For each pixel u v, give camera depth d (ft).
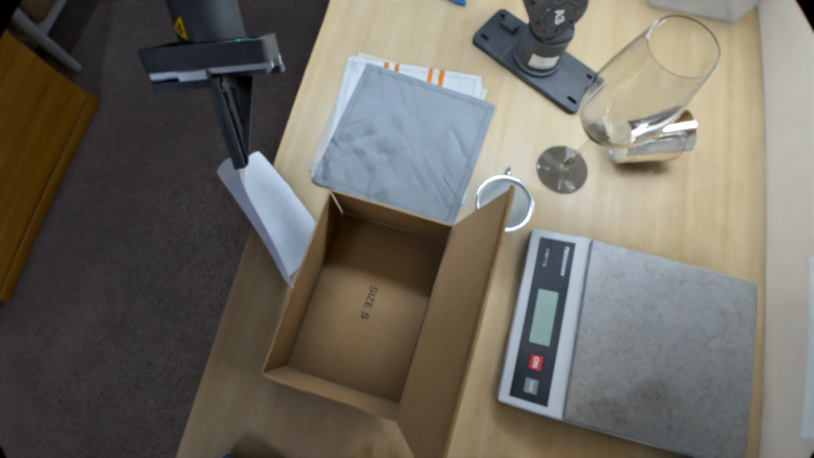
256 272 1.499
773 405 1.341
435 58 1.731
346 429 1.365
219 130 4.835
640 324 1.323
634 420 1.249
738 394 1.267
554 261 1.421
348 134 1.625
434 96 1.668
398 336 1.434
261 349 1.430
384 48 1.744
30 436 3.972
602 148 1.625
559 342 1.336
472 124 1.636
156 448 3.960
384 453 1.346
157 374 4.136
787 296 1.389
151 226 4.535
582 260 1.397
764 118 1.664
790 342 1.334
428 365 1.014
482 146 1.627
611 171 1.600
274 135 4.816
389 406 1.282
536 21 1.342
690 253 1.517
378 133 1.626
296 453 1.346
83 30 5.216
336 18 1.784
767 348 1.424
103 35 5.191
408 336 1.434
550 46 1.493
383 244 1.517
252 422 1.370
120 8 5.300
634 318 1.328
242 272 1.499
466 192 1.573
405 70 1.702
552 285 1.397
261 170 1.518
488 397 1.390
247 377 1.406
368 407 1.178
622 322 1.325
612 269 1.369
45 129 4.341
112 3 5.323
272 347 1.191
